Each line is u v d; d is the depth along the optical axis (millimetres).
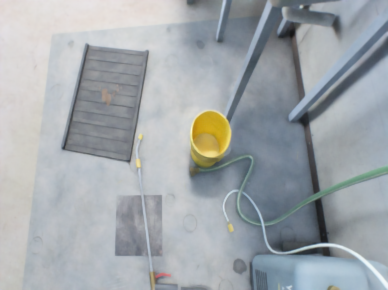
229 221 1083
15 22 1479
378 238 747
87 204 1169
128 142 1210
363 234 804
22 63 1404
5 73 1400
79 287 1086
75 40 1398
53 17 1458
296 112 1089
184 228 1097
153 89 1272
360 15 805
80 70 1319
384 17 642
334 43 930
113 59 1328
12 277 1130
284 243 968
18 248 1158
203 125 1109
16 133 1302
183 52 1305
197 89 1246
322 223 1015
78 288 1085
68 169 1220
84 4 1456
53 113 1303
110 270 1088
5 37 1460
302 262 623
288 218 1060
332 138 947
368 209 782
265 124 1167
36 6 1491
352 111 843
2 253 1161
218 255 1056
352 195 848
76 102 1294
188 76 1269
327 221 985
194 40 1315
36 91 1350
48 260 1127
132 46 1348
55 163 1235
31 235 1163
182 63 1290
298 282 610
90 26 1414
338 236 922
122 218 1134
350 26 849
